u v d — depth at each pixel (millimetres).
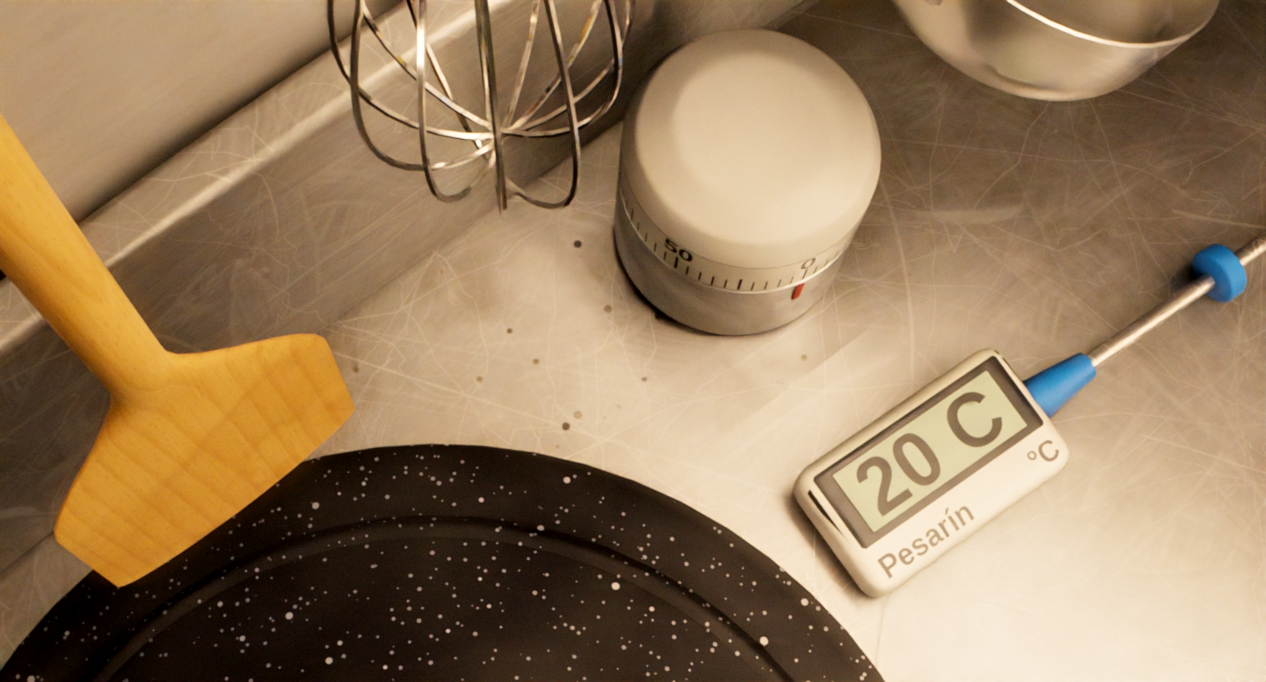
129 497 265
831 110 362
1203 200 436
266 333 382
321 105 311
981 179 430
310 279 373
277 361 262
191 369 242
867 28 433
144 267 311
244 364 254
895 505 398
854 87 367
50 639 379
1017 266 428
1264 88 444
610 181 419
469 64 332
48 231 175
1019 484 403
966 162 473
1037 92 339
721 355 416
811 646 397
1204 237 435
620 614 385
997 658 413
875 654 410
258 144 308
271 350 258
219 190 307
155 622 377
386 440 404
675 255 373
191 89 299
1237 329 432
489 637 376
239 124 308
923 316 423
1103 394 426
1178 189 436
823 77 364
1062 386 410
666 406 413
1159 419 426
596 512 395
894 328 422
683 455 412
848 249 423
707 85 360
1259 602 423
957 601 414
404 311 409
